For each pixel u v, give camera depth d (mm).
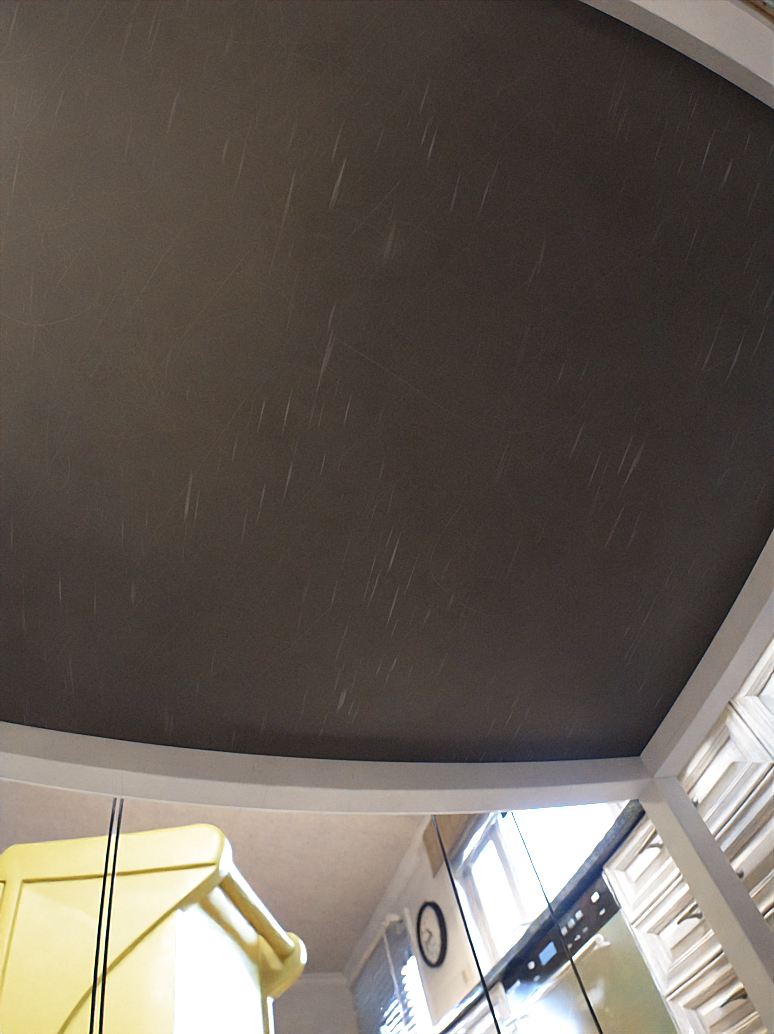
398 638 702
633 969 999
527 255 535
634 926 1035
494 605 708
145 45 392
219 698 693
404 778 777
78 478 543
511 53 449
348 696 729
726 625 808
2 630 596
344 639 687
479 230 517
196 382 528
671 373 619
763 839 826
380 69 439
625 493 675
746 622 773
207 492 577
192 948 1314
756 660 937
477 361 572
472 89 459
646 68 470
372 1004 3711
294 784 720
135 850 1404
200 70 411
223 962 1464
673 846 800
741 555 764
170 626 635
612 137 497
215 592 627
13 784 2791
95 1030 1000
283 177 466
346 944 4184
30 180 419
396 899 3803
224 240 479
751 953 611
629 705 852
